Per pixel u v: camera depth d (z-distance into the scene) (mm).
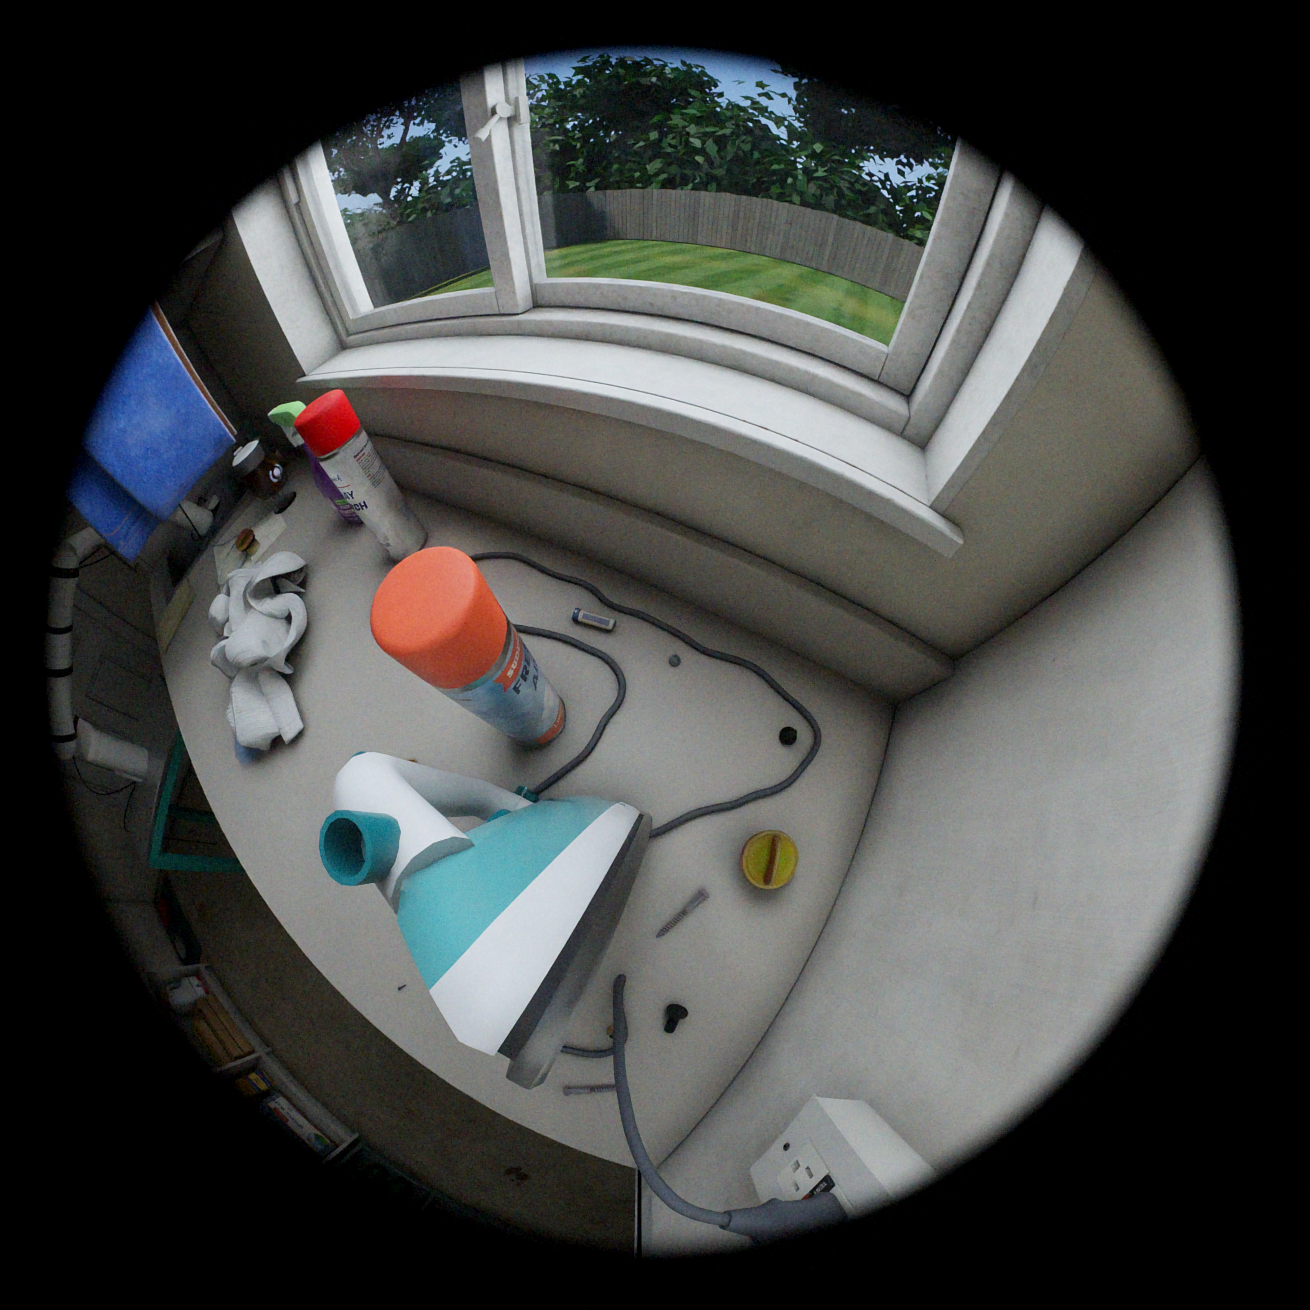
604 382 242
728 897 293
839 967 217
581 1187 447
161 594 460
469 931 71
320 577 445
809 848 309
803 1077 150
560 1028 51
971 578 212
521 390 257
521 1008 54
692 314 256
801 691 375
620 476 326
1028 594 185
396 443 420
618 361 260
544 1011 56
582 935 86
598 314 276
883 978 166
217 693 360
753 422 219
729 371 255
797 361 233
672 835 318
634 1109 191
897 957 169
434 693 372
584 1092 196
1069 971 52
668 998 251
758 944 272
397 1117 523
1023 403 103
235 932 766
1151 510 71
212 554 496
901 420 218
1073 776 109
